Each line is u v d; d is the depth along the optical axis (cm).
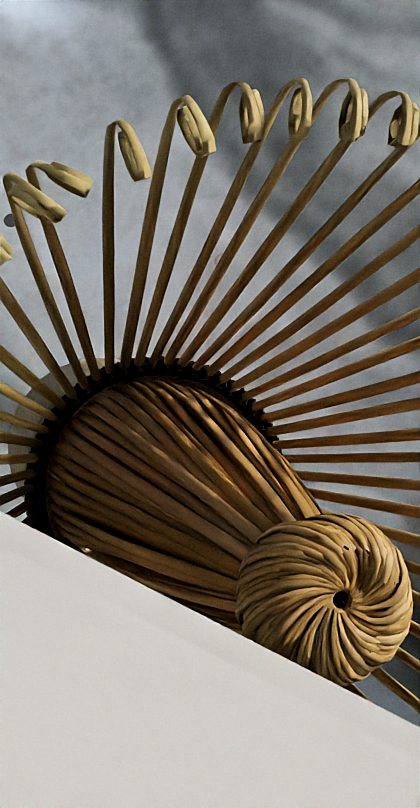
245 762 5.5
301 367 14.0
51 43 24.7
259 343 28.9
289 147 10.5
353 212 27.9
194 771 5.3
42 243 26.6
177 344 14.5
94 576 6.2
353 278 12.4
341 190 27.6
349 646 9.1
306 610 9.1
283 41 25.8
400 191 27.9
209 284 13.0
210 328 14.0
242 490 10.9
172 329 14.0
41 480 14.8
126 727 5.3
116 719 5.3
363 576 9.2
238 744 5.6
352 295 28.9
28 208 9.1
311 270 28.3
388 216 11.3
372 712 6.5
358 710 6.5
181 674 5.8
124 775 5.0
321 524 9.3
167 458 12.0
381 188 27.8
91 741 5.1
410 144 9.4
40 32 24.6
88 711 5.2
